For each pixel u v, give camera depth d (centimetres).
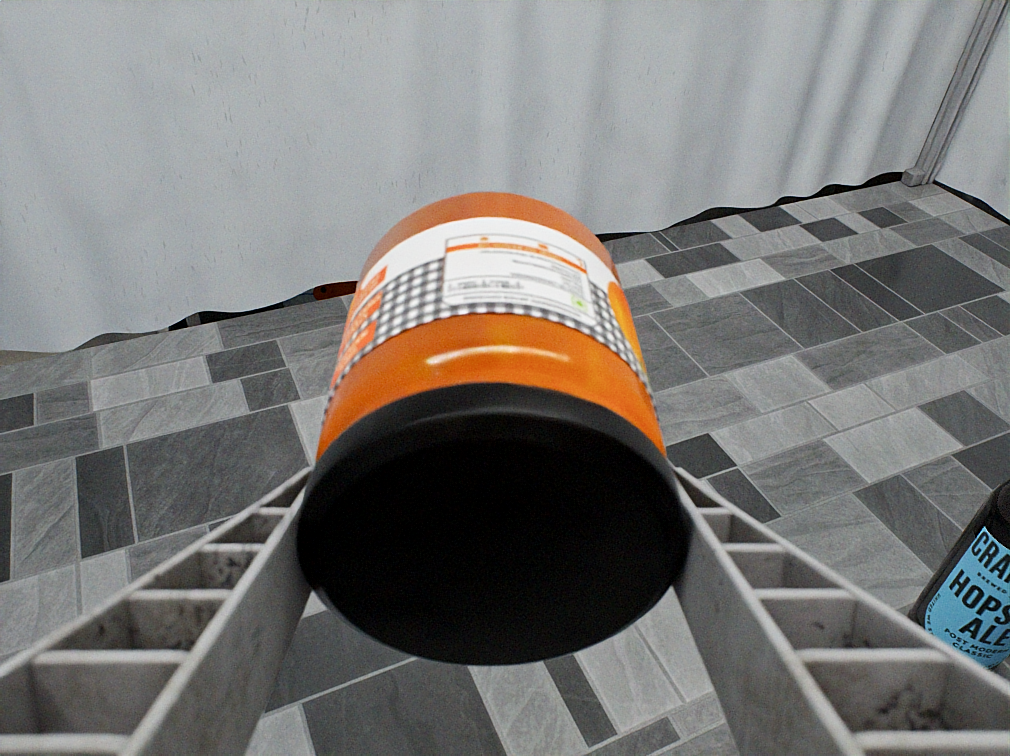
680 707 45.6
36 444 59.1
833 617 10.4
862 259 85.6
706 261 83.8
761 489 59.0
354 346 14.2
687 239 87.2
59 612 48.4
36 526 53.3
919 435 64.4
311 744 43.0
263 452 59.5
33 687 8.8
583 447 11.3
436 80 67.6
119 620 10.1
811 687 8.3
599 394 12.6
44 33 53.1
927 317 77.6
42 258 62.2
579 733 44.2
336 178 70.3
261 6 58.9
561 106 74.4
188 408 62.8
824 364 71.1
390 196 72.2
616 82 75.9
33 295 63.5
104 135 58.8
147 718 7.7
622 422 11.9
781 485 59.4
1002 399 68.4
